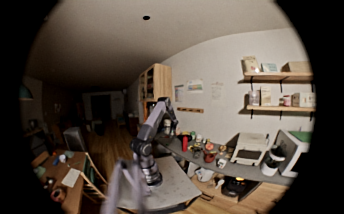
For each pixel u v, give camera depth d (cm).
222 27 43.0
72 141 61.2
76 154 38.1
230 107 72.3
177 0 21.3
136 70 213.9
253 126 44.6
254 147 24.1
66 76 75.5
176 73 140.1
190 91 119.0
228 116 74.3
